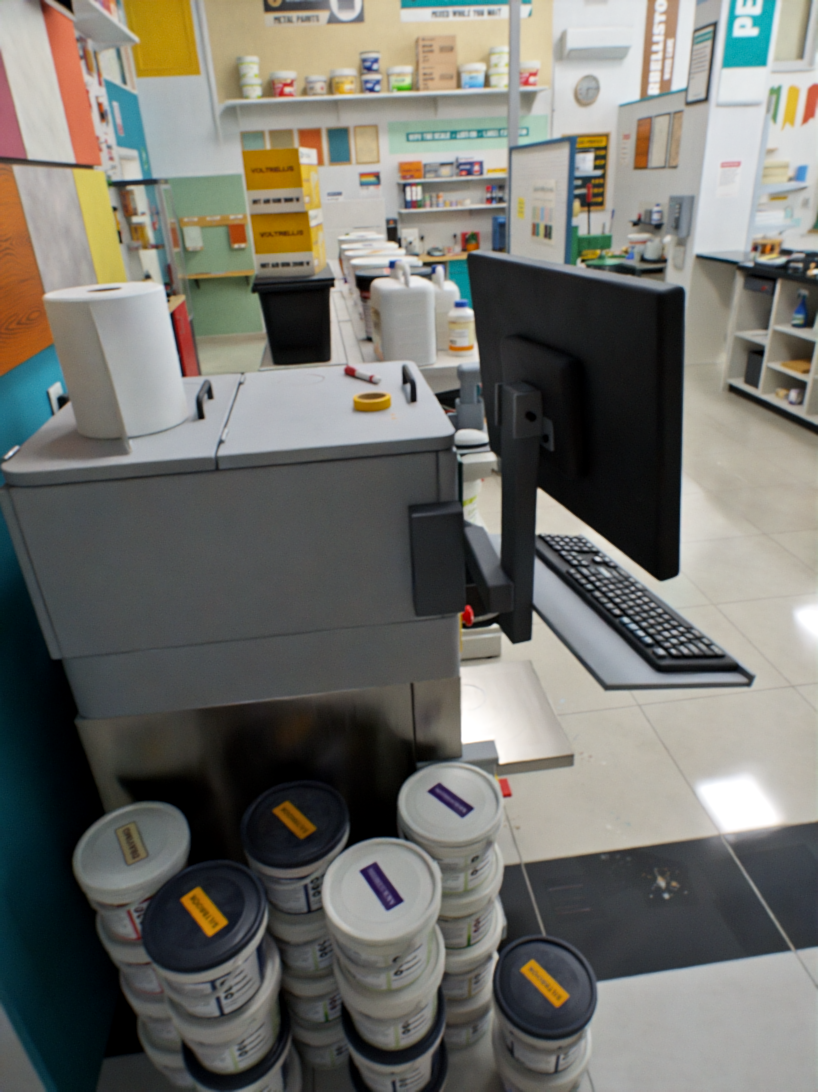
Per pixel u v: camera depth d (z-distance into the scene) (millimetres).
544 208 5298
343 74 7992
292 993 1491
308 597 1303
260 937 1195
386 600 1326
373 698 1430
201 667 1342
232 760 1457
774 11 5847
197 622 1298
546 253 5371
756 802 2233
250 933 1166
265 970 1273
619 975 1775
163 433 1279
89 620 1270
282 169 2333
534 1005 1384
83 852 1333
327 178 8702
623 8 8287
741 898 1944
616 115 8776
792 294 5382
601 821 2198
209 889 1245
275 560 1261
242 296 9184
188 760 1443
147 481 1169
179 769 1451
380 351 2440
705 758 2409
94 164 2199
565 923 1905
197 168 8488
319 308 2456
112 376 1211
